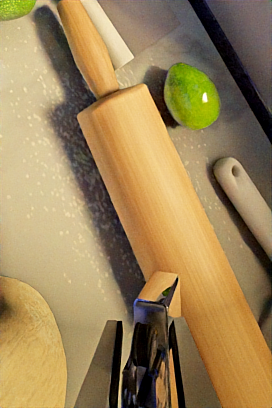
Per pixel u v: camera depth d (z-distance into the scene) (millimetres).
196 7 386
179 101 271
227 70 351
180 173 225
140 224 212
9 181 229
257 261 288
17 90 253
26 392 162
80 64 247
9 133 240
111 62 274
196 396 88
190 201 219
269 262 292
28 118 249
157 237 208
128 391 100
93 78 243
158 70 314
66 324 215
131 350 100
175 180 218
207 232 218
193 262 205
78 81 276
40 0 287
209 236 217
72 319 217
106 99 228
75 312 219
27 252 219
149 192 211
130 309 233
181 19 348
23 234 222
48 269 221
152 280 134
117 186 219
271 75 337
